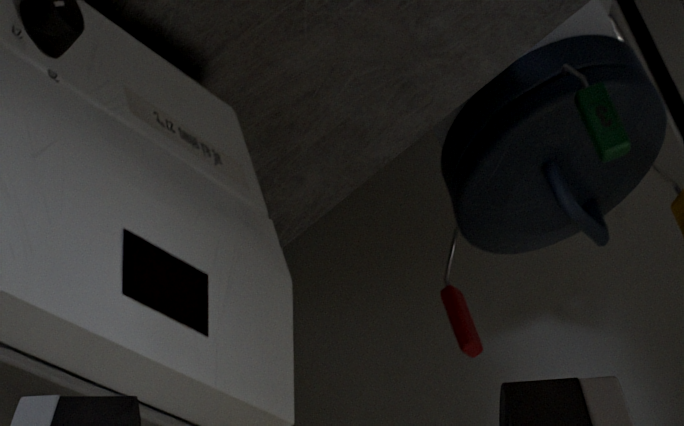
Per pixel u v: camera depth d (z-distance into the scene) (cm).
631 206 166.4
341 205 186.9
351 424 178.4
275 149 97.8
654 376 160.1
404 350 177.1
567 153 127.3
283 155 98.6
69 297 67.9
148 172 75.9
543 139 125.2
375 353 179.1
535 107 123.5
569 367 165.6
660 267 162.8
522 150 125.4
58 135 69.4
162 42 86.3
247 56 90.0
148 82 81.3
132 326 71.7
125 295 71.6
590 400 18.0
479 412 170.0
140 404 75.1
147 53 83.0
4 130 66.0
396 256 180.9
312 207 104.2
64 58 73.8
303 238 188.7
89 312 69.0
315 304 185.3
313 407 181.8
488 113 126.0
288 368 83.4
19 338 67.2
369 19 91.6
